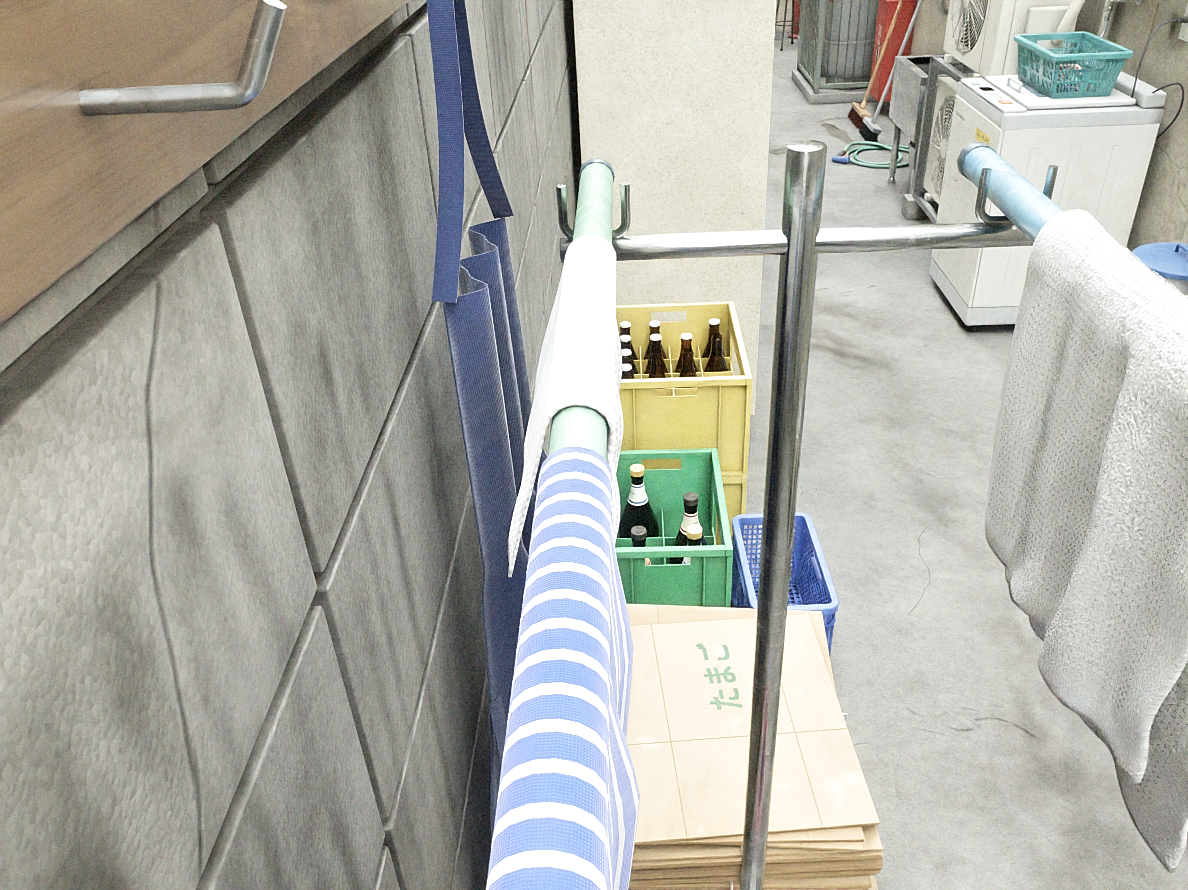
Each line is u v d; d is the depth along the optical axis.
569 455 0.445
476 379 0.650
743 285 2.831
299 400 0.450
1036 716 2.125
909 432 3.129
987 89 3.487
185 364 0.337
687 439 2.397
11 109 0.221
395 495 0.623
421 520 0.695
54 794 0.256
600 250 0.663
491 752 0.771
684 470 2.385
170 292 0.327
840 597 2.481
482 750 0.929
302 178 0.462
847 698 2.195
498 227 0.739
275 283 0.424
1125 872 1.805
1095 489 0.607
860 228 0.778
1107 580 0.576
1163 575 0.526
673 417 2.362
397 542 0.625
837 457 3.027
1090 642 0.598
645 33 2.455
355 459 0.537
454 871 0.787
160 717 0.313
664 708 1.749
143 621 0.304
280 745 0.415
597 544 0.396
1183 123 3.183
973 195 3.539
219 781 0.355
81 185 0.248
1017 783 1.981
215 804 0.351
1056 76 3.243
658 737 1.700
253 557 0.392
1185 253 2.951
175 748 0.322
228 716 0.364
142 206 0.279
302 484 0.451
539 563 0.385
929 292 4.039
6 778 0.237
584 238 0.679
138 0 0.280
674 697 1.768
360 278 0.556
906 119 4.798
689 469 2.383
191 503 0.339
